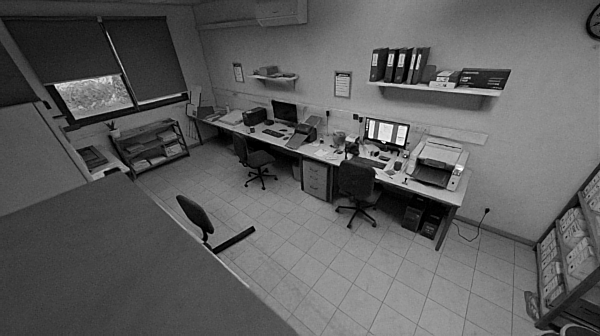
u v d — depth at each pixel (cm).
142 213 49.7
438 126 256.5
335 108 332.7
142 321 30.7
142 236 43.9
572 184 208.3
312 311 206.6
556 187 216.2
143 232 44.8
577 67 177.1
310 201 337.9
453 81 205.8
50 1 305.4
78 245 42.9
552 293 186.3
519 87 201.9
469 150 247.9
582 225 186.7
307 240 276.0
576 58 175.5
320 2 278.7
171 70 436.2
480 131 234.1
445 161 228.2
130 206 52.0
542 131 205.2
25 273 38.3
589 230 168.5
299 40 320.6
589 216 177.0
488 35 199.7
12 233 46.8
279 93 391.3
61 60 324.9
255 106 448.7
